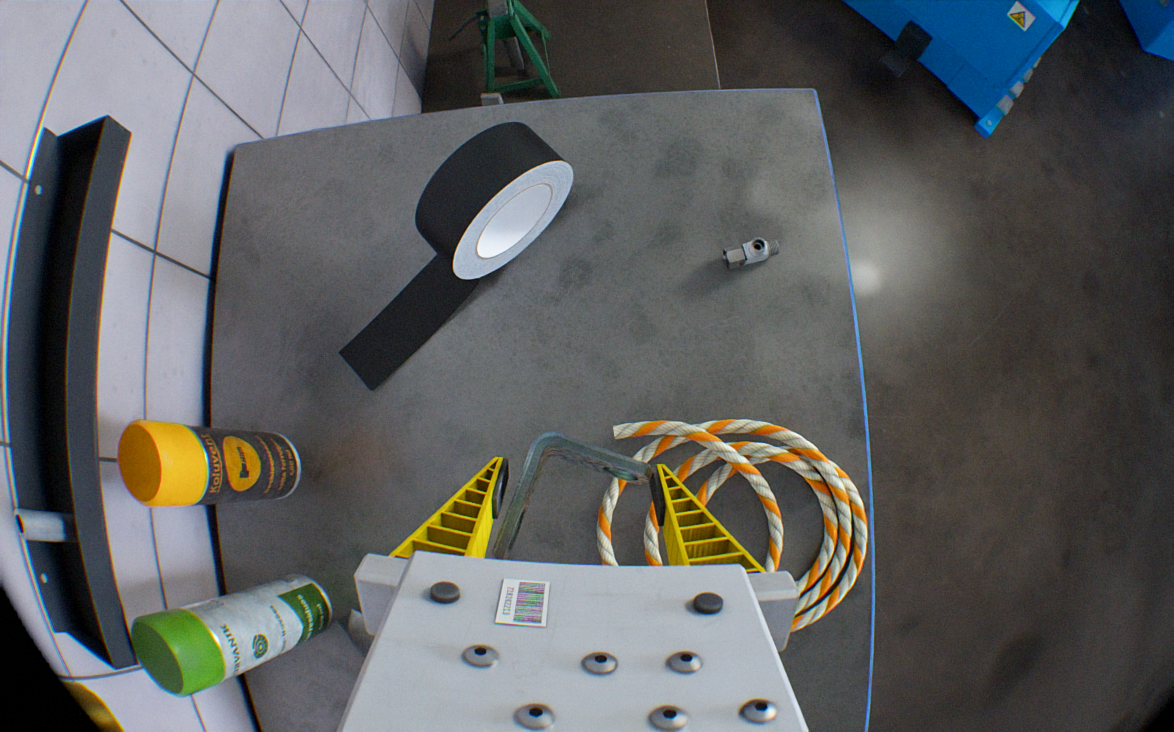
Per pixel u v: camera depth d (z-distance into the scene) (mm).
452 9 1425
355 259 552
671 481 217
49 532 215
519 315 535
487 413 514
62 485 268
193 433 366
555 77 1360
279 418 514
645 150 573
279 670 444
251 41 629
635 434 497
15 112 245
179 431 348
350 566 478
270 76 686
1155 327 1372
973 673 1152
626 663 93
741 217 554
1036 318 1399
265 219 566
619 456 213
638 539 484
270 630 358
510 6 1121
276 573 473
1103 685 1057
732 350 524
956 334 1397
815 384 514
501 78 1364
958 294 1423
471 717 75
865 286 1435
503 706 79
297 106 767
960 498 1290
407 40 1243
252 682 437
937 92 1575
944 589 1230
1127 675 1044
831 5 1655
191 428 371
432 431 510
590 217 557
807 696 438
